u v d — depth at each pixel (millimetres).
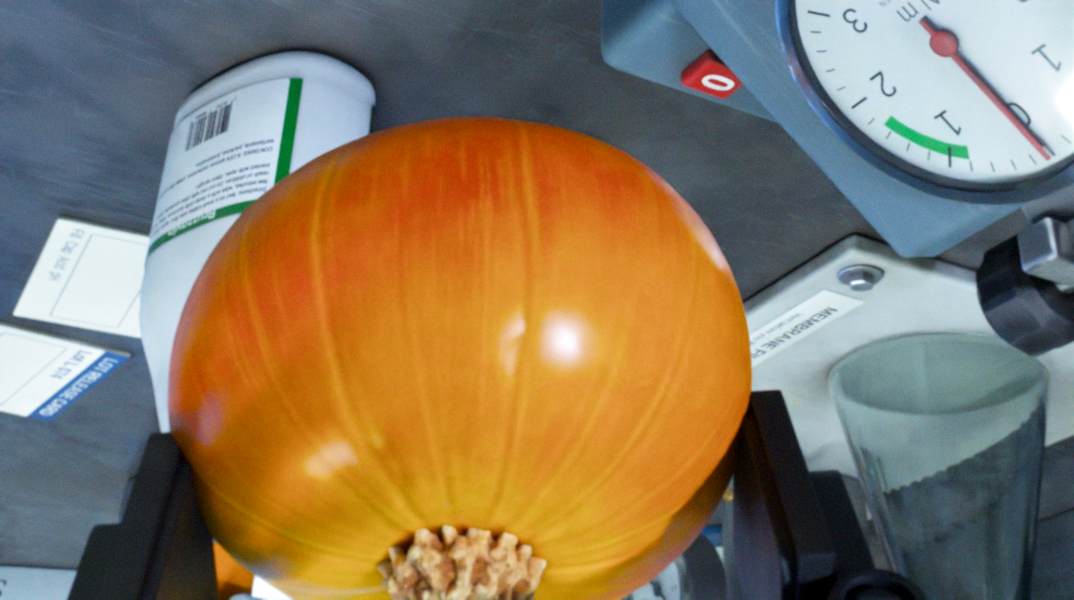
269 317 215
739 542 244
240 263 223
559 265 213
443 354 208
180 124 564
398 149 226
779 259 680
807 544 207
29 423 850
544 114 585
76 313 729
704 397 223
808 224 653
